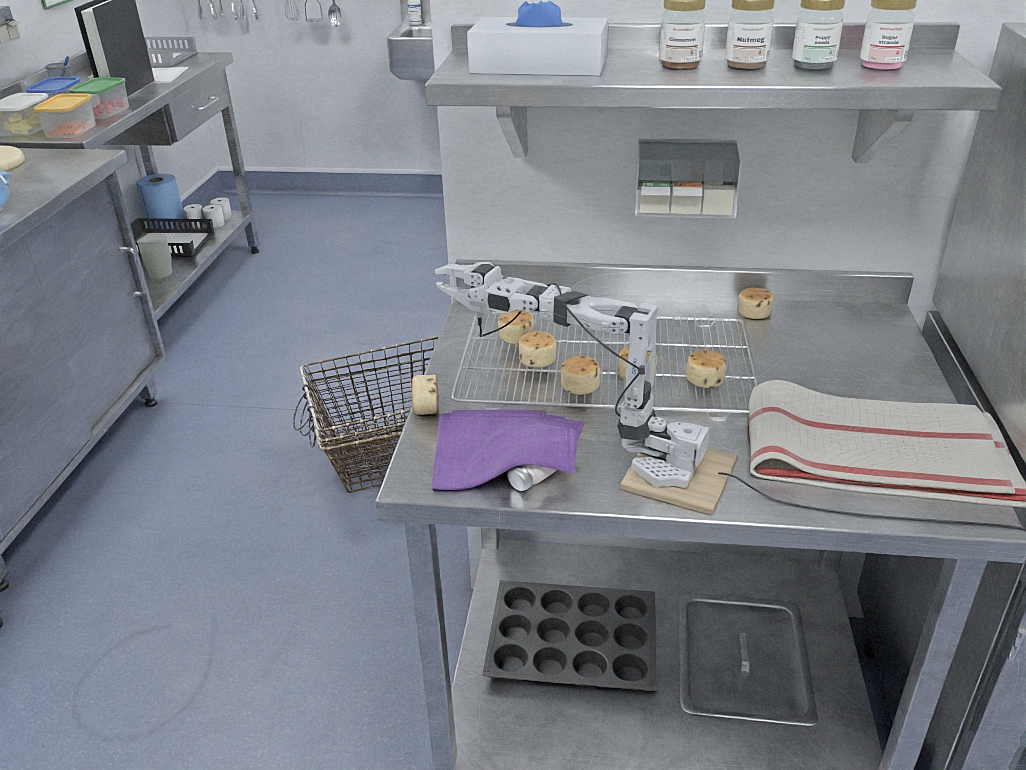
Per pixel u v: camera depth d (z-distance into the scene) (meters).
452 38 1.596
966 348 1.526
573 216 1.769
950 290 1.613
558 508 1.273
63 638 2.263
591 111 1.654
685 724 1.751
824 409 1.417
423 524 1.352
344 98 4.553
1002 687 1.362
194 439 2.971
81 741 2.009
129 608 2.343
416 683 2.117
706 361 1.477
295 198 4.803
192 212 3.946
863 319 1.708
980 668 1.410
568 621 1.938
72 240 2.589
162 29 4.226
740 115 1.624
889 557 1.897
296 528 2.587
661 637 1.935
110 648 2.232
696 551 2.199
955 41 1.496
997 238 1.419
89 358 2.698
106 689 2.127
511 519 1.284
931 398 1.479
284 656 2.196
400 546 2.512
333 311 3.705
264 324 3.627
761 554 2.178
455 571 2.424
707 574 2.088
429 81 1.419
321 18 4.316
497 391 1.532
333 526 2.590
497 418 1.457
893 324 1.689
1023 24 1.422
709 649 1.903
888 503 1.263
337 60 4.454
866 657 2.145
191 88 3.490
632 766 1.678
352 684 2.120
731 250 1.766
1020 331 1.323
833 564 2.070
